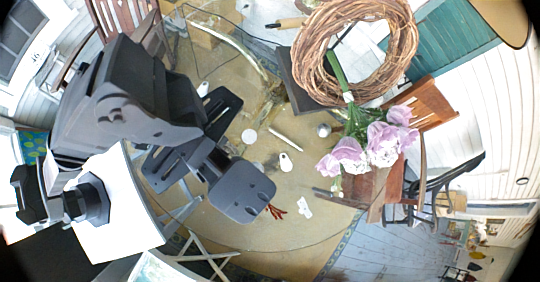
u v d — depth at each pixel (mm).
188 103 94
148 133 74
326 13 177
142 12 1031
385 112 282
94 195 262
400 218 1307
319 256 1020
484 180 552
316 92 362
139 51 65
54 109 547
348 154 252
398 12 162
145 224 319
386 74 332
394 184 781
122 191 322
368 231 1174
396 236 1242
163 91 82
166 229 375
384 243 1185
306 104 404
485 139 433
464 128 594
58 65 446
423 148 720
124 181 331
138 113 57
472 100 427
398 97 561
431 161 1140
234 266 870
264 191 118
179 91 97
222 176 106
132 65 56
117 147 346
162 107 75
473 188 738
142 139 75
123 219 299
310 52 244
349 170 335
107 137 62
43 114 421
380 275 1077
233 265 871
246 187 112
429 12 332
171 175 138
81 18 443
